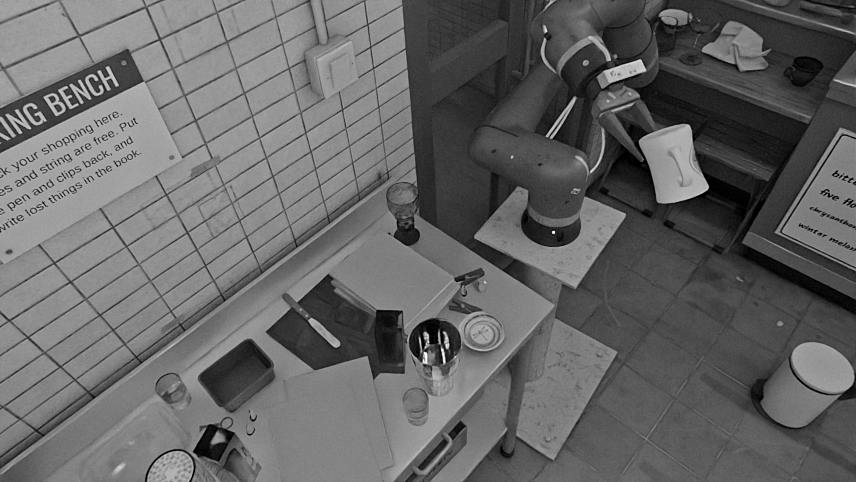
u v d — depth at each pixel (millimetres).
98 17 768
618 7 1101
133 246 990
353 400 1102
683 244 2438
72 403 1063
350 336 1230
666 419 1942
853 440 1862
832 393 1699
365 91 1229
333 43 1065
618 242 2465
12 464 994
